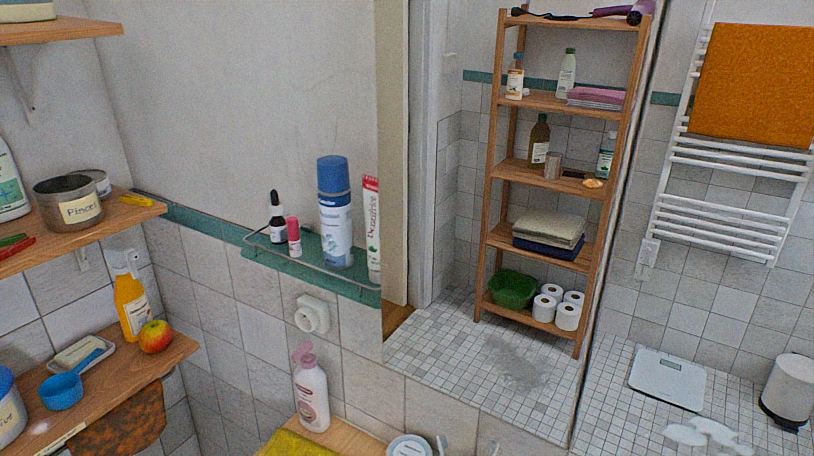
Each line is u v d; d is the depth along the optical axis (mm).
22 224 920
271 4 767
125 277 1106
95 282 1163
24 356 1075
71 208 876
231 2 808
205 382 1386
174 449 1496
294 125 841
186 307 1275
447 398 896
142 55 979
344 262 786
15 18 807
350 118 773
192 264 1177
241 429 1383
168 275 1258
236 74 866
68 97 1030
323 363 1056
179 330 1345
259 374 1214
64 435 945
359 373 1004
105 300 1194
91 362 1088
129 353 1131
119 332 1193
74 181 939
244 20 808
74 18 892
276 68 812
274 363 1159
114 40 1007
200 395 1436
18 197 934
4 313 1023
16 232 893
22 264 813
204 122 962
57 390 1025
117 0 953
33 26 785
